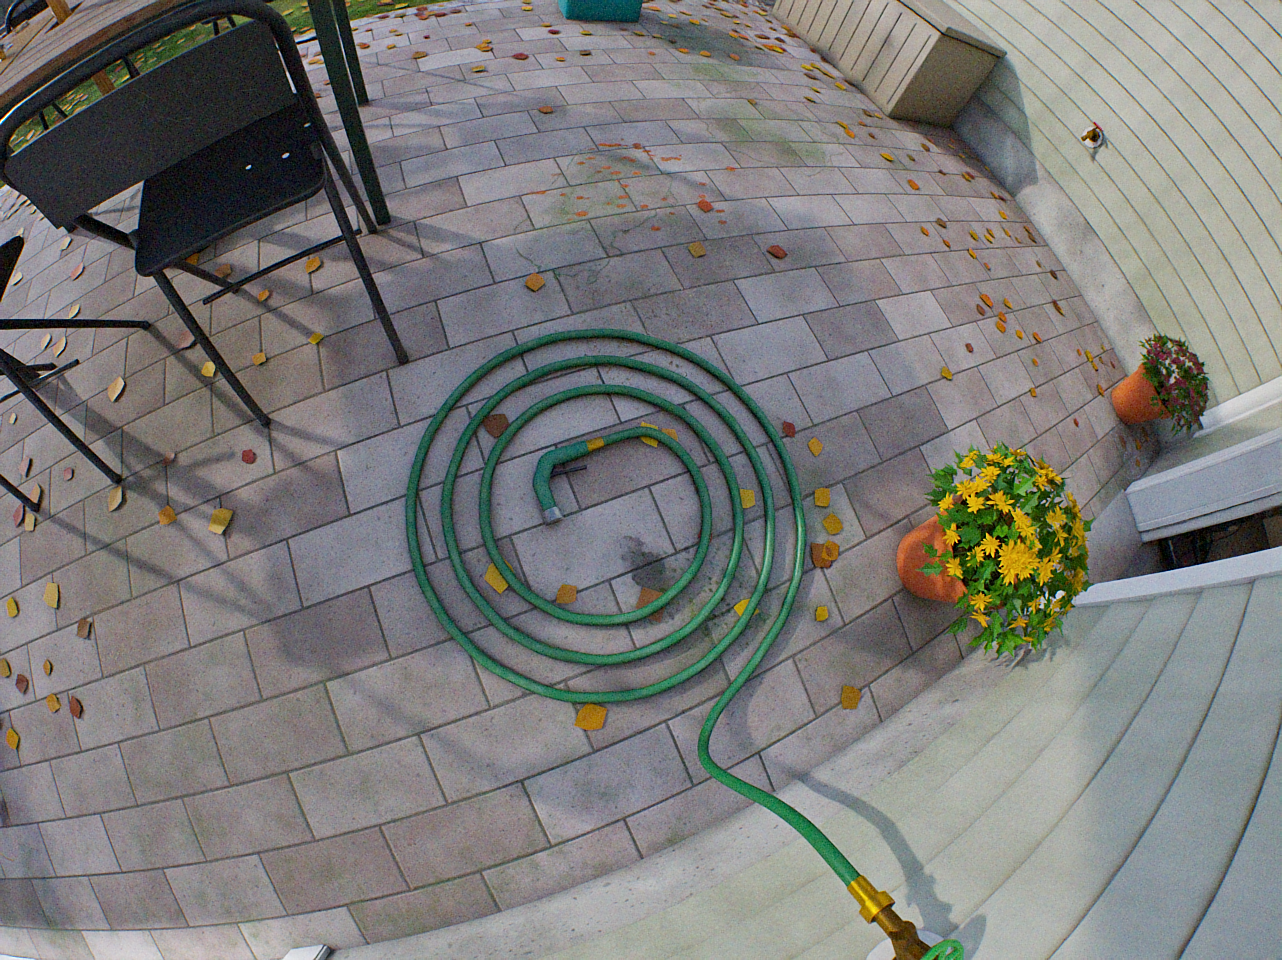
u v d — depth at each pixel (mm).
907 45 1374
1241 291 843
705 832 786
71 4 345
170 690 706
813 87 1631
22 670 613
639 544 942
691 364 1078
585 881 739
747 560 965
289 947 591
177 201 523
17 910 387
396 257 1058
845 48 1652
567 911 654
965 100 1607
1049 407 1278
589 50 1467
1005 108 1490
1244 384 939
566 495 950
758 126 1440
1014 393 1256
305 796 705
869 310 1229
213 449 861
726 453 1026
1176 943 129
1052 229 1588
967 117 1705
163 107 289
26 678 611
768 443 1049
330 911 639
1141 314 1324
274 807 685
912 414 1145
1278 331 735
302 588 820
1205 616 454
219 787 672
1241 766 211
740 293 1165
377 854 697
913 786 620
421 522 893
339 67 643
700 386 1065
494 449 934
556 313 1068
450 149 1197
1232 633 374
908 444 1115
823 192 1370
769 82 1582
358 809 718
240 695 737
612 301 1098
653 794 807
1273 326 751
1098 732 450
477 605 850
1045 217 1594
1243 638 342
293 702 755
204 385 896
